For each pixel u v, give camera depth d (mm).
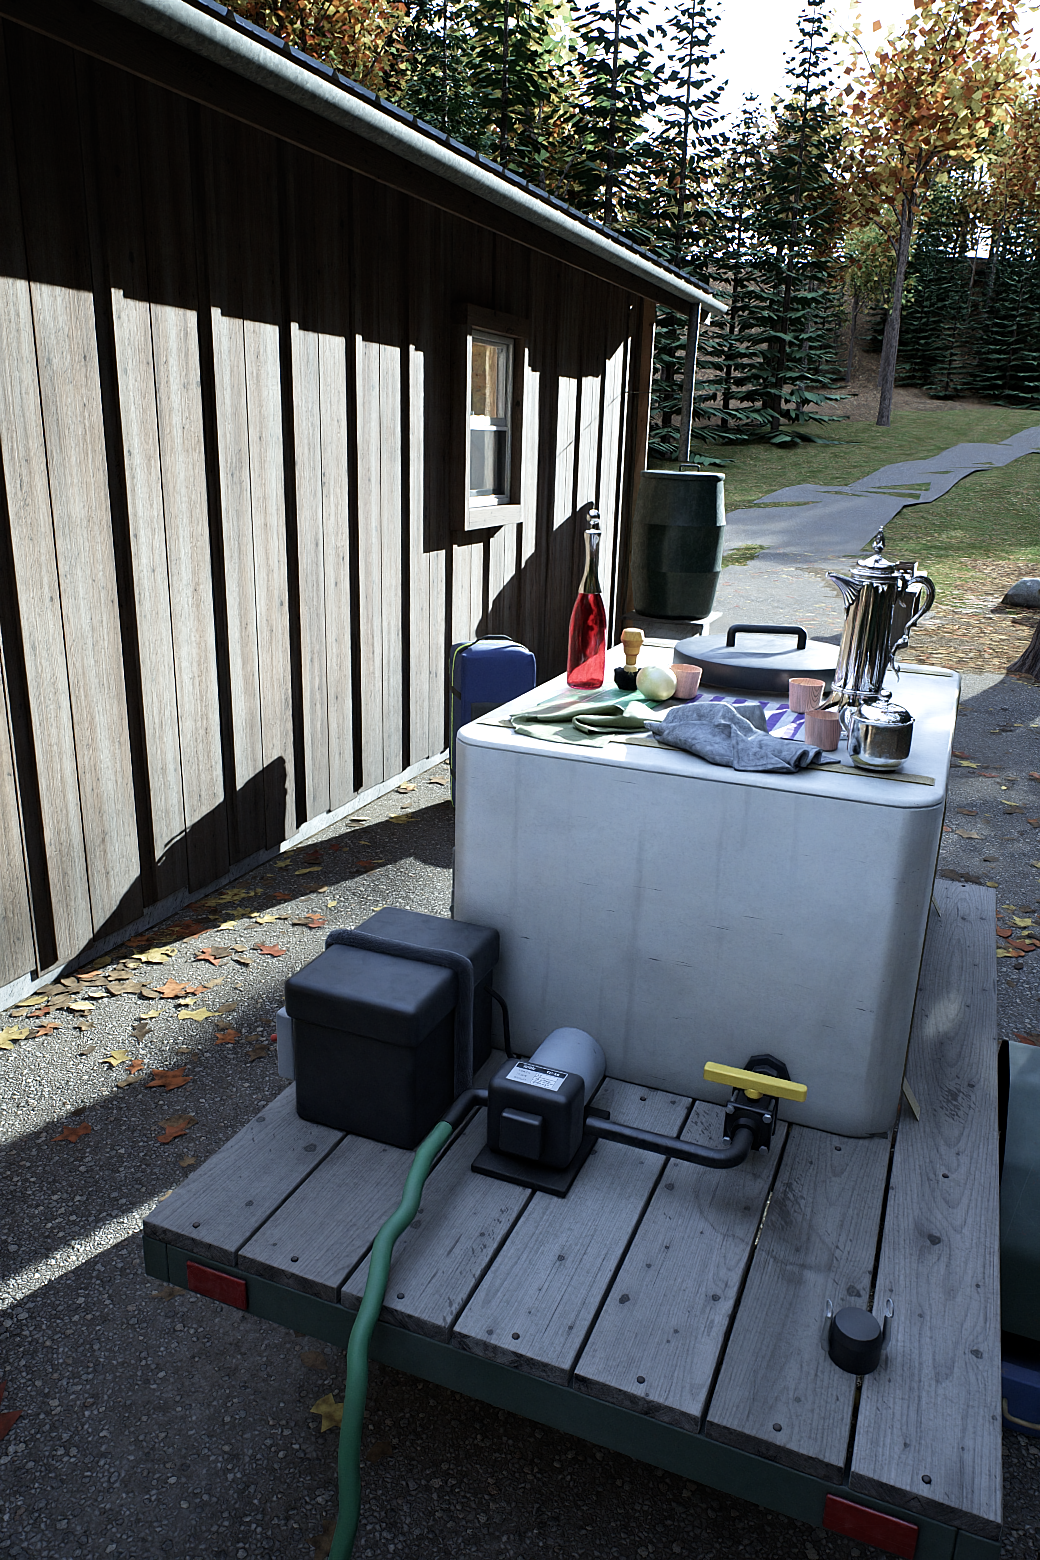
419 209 4197
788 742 1569
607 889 1650
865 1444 1120
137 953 3159
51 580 2775
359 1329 1242
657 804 1582
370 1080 1535
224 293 3229
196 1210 1420
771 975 1587
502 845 1699
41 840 2861
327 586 3972
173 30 2299
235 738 3561
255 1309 1365
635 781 1585
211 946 3216
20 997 2887
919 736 1775
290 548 3725
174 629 3234
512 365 5133
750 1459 1135
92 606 2918
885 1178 1529
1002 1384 1706
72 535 2819
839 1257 1376
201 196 3077
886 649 1735
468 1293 1301
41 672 2788
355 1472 1214
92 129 2694
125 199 2824
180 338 3084
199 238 3098
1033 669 7516
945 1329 1270
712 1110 1669
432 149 3304
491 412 5251
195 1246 1376
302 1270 1325
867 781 1528
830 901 1523
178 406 3116
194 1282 1386
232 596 3442
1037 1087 1761
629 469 7185
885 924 1505
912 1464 1100
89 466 2839
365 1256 1365
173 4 2252
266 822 3823
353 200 3751
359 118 2945
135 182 2847
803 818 1506
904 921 1506
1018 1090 1760
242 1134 1575
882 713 1529
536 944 1725
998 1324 1279
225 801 3585
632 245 5394
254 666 3628
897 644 1764
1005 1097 2128
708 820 1559
